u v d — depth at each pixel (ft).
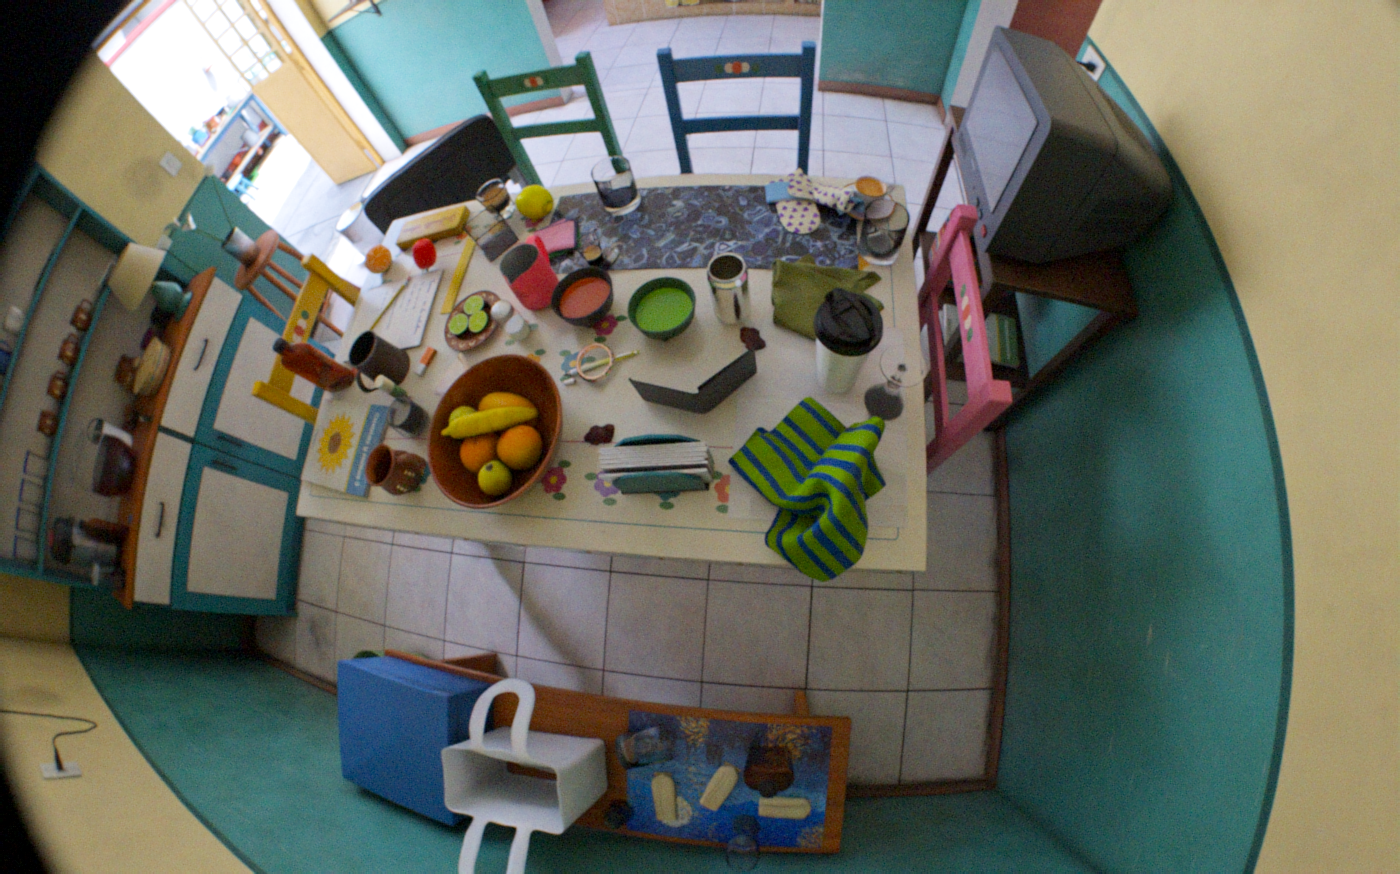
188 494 2.828
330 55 3.607
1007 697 4.241
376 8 3.303
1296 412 1.342
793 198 2.779
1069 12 3.867
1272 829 1.054
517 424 2.303
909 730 4.451
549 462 2.216
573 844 2.728
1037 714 3.614
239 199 3.289
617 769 3.051
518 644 4.658
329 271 2.506
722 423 2.496
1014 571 4.464
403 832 2.180
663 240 2.753
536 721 3.119
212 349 2.957
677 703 4.539
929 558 4.813
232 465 3.510
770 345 2.580
